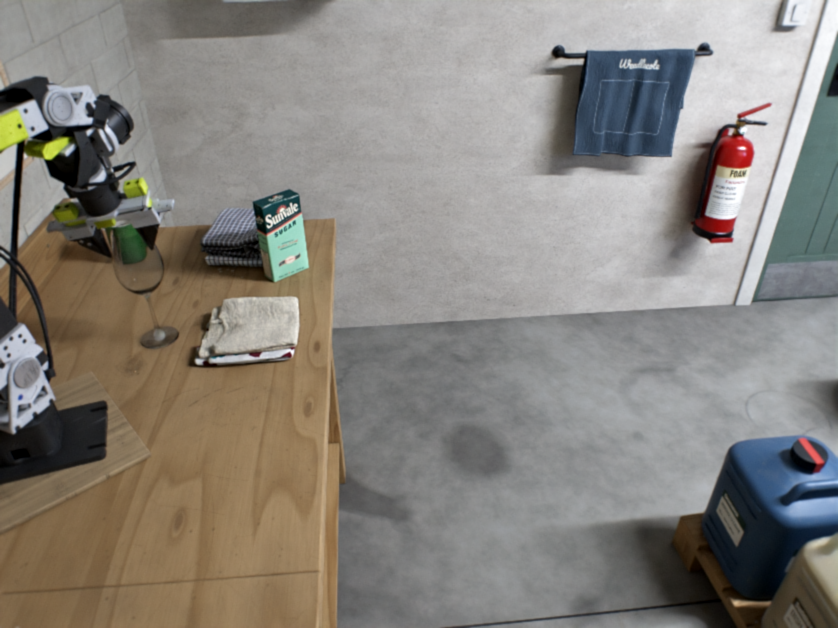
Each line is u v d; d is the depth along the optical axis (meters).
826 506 1.399
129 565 0.801
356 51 2.120
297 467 0.936
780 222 2.641
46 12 1.488
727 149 2.284
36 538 0.834
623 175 2.458
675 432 2.203
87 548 0.822
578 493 1.990
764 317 2.769
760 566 1.482
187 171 2.295
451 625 1.640
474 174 2.402
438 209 2.469
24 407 0.905
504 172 2.408
